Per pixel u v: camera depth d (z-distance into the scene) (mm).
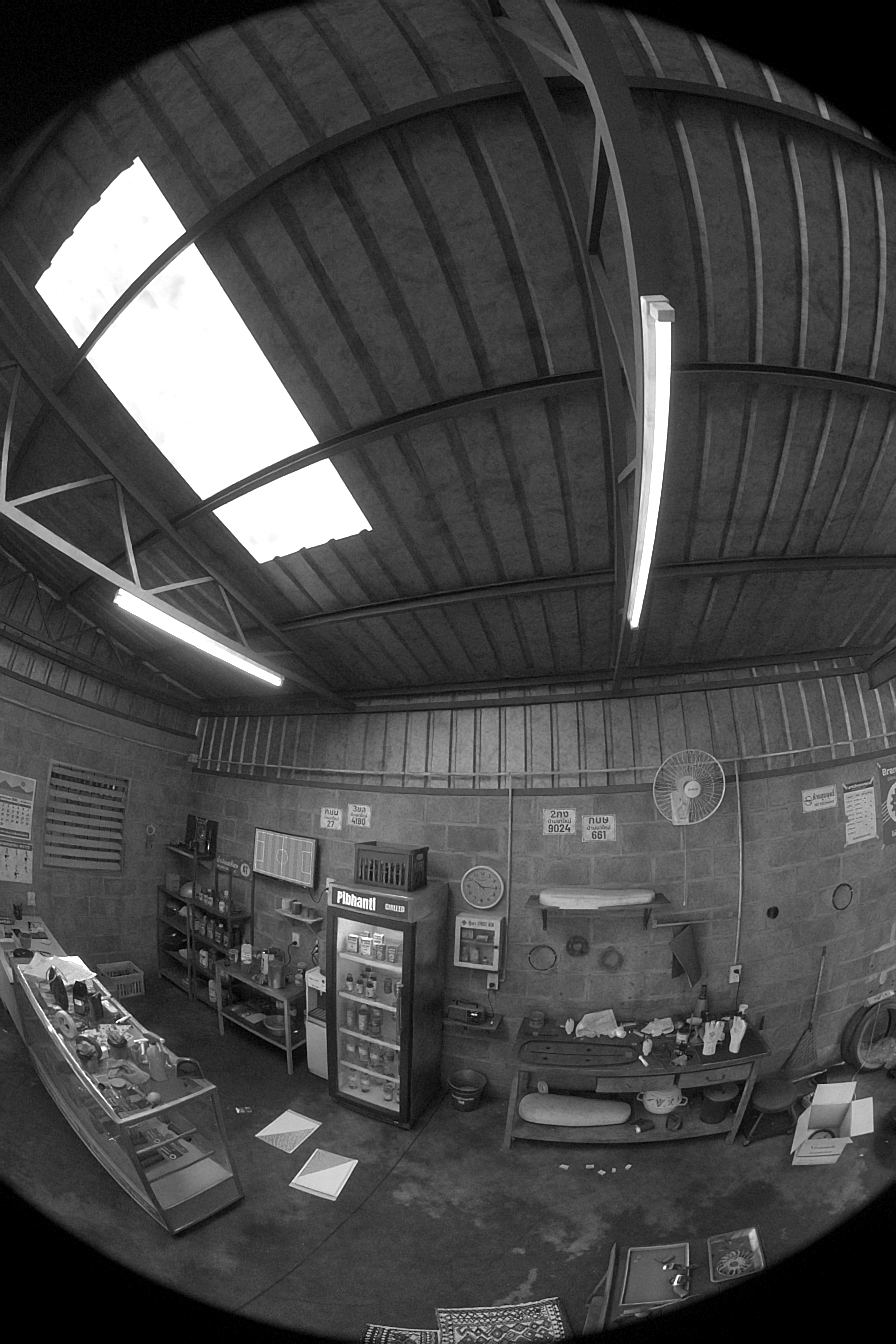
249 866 2986
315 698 3340
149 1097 543
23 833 1772
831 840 1618
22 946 1142
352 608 2245
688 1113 1021
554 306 828
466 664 2725
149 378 995
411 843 2648
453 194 543
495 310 867
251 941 2719
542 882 2259
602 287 633
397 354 1020
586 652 2473
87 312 652
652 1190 555
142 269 604
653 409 618
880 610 1557
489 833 2496
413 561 1897
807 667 2099
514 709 2806
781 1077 1020
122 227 413
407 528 1723
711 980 1613
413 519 1662
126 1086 551
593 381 967
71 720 2433
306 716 3440
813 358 676
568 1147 1083
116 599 1339
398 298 862
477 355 1022
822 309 510
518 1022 1920
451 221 621
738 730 2200
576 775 2490
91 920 2134
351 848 2782
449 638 2464
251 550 1893
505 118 302
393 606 2186
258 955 2548
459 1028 2012
